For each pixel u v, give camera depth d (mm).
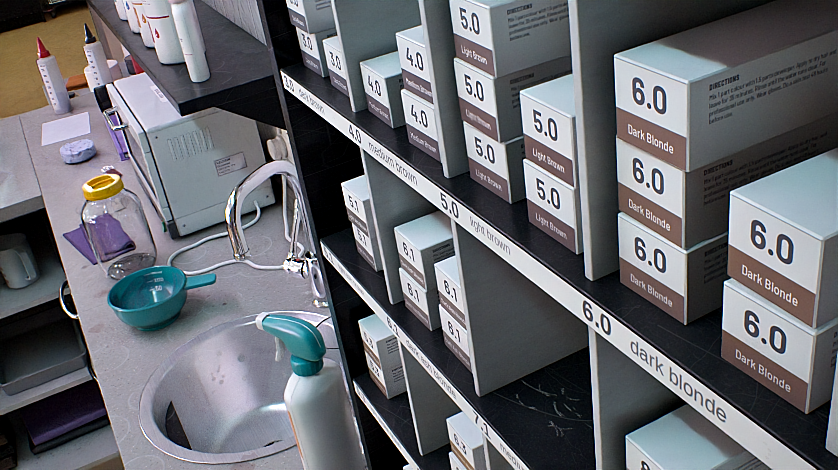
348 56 598
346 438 1011
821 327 293
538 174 426
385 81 566
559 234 427
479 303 557
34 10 7257
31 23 7350
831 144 359
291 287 1487
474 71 451
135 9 1571
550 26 436
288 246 1609
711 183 337
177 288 1493
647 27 356
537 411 570
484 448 618
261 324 962
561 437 546
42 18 7374
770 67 322
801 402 308
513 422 564
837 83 342
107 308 1516
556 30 439
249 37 1565
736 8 374
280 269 1543
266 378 1433
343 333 863
